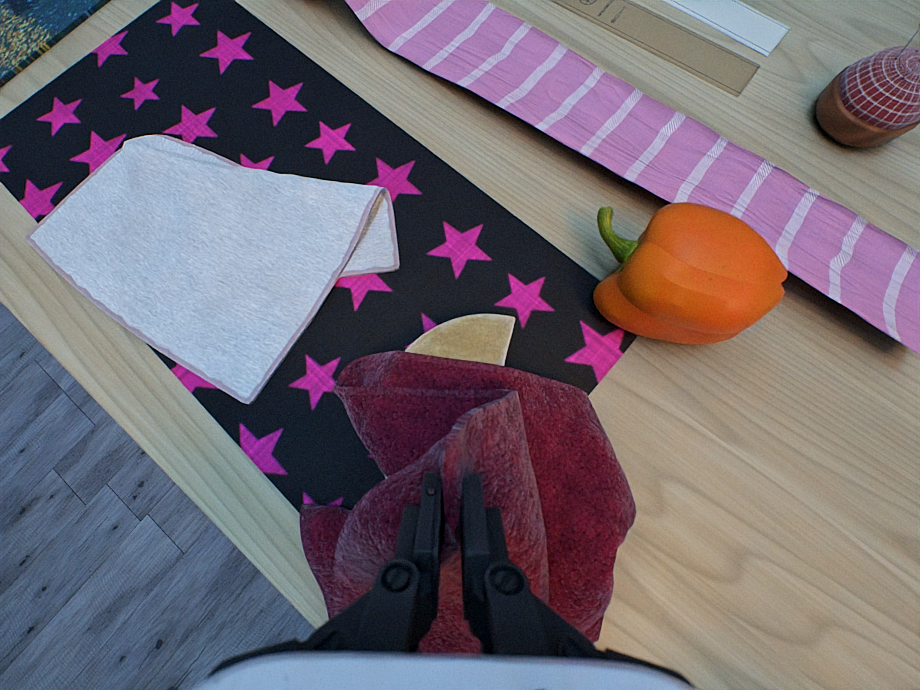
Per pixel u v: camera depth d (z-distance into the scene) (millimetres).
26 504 949
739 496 220
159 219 265
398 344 248
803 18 301
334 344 250
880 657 200
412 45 300
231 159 287
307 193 259
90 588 899
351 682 62
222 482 233
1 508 949
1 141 299
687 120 277
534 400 212
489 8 309
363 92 299
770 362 238
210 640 864
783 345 240
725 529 217
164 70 310
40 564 915
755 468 224
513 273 257
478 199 271
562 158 278
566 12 311
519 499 163
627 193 270
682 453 227
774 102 283
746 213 254
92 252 269
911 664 199
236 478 233
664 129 278
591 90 288
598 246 261
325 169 282
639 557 215
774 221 255
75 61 317
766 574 211
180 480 234
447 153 283
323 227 260
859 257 248
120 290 261
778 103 283
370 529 160
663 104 283
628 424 232
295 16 320
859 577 209
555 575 187
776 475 222
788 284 250
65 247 270
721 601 208
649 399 235
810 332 242
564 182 273
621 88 288
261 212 262
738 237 178
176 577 897
